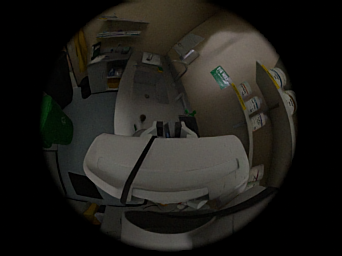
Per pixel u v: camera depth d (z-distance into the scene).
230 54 0.257
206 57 0.501
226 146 0.069
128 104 0.556
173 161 0.060
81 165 0.420
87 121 0.839
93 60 0.329
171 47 0.933
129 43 0.584
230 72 0.355
